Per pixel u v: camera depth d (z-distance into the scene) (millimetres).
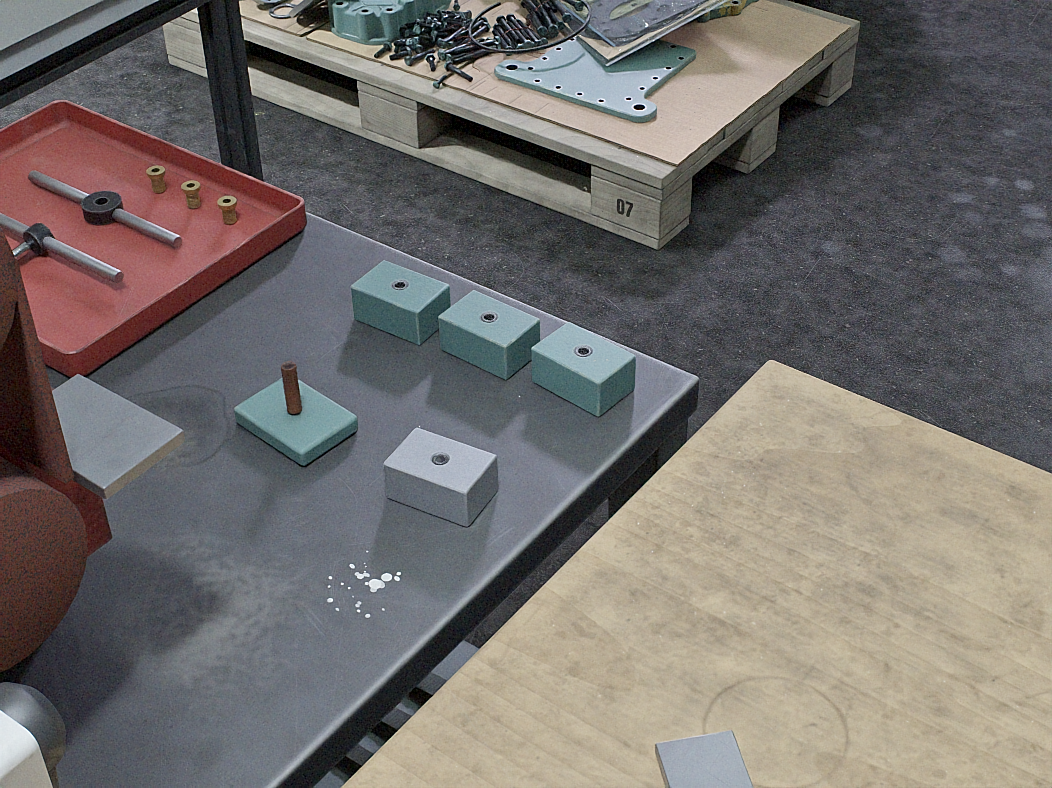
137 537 994
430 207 2867
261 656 917
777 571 906
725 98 2846
